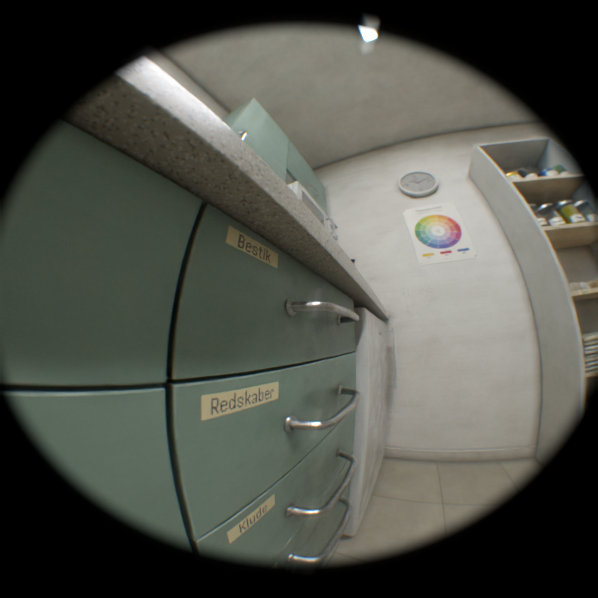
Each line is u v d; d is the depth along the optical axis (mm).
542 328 492
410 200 1025
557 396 344
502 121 676
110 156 61
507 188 541
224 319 127
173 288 97
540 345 499
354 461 222
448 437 605
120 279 72
